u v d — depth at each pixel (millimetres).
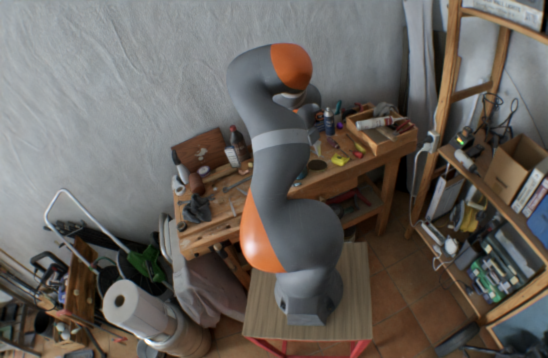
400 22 1299
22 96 887
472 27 1007
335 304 795
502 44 847
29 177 1163
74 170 1270
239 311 1518
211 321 1480
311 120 1045
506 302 889
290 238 537
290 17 1141
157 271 1488
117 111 1170
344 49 1344
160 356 1441
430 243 1522
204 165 1513
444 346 1067
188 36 1060
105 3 811
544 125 827
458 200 1692
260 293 903
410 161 1662
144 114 1239
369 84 1559
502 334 1049
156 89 1178
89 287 1408
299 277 676
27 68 820
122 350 1620
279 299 823
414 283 1572
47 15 719
